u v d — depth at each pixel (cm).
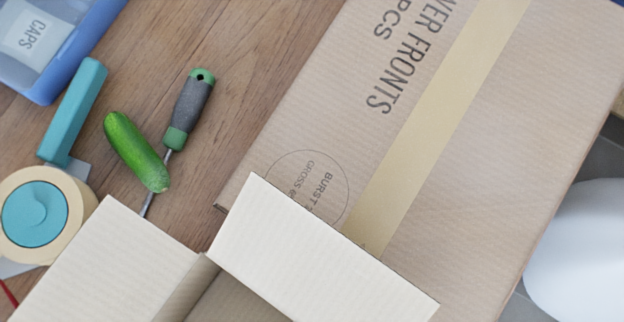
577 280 111.0
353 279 49.6
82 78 67.3
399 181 59.4
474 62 61.8
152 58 72.6
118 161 70.0
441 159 59.8
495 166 59.6
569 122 60.3
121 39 73.2
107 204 49.8
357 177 59.7
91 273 50.0
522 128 60.3
